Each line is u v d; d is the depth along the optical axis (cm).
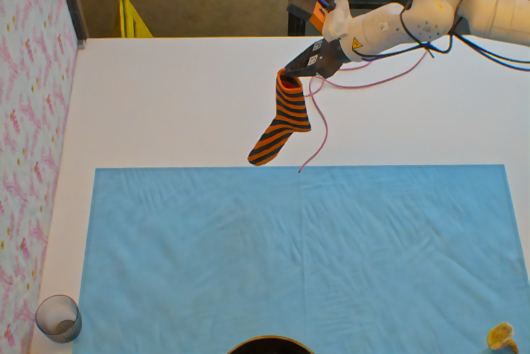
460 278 167.4
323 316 162.7
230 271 168.3
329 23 129.8
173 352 158.5
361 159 184.1
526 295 165.2
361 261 169.6
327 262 169.4
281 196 178.5
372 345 159.3
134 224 174.5
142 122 190.0
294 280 167.1
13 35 149.6
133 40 204.4
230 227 174.1
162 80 197.1
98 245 171.7
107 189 179.5
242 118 190.6
